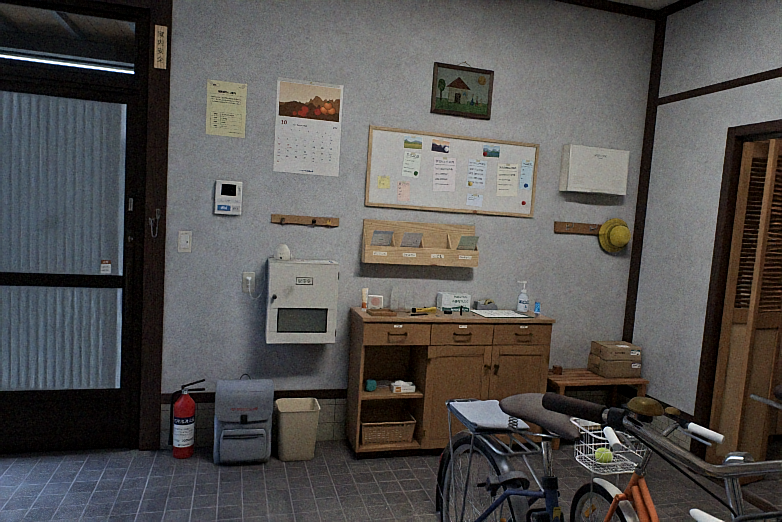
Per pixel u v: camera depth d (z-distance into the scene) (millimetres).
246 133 3078
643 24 3714
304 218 3203
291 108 3130
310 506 2629
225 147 3055
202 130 3013
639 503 1964
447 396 3226
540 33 3511
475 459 3267
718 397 3200
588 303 3824
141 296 3026
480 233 3540
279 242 3192
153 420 3087
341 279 3317
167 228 3016
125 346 3047
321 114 3179
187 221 3041
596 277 3820
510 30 3452
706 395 3229
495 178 3520
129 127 2939
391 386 3230
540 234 3662
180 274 3059
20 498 2532
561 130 3625
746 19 3069
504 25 3438
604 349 3631
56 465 2861
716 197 3214
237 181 3092
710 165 3264
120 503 2546
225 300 3141
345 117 3222
